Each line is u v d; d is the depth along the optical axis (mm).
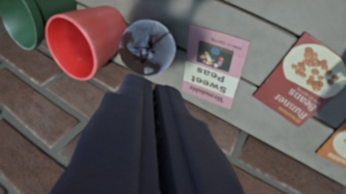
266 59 285
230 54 303
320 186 339
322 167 332
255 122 352
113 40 330
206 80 348
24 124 316
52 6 339
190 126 59
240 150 367
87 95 383
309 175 351
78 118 348
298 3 227
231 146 366
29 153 286
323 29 228
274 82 293
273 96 306
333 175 329
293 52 258
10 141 290
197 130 59
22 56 414
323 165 329
